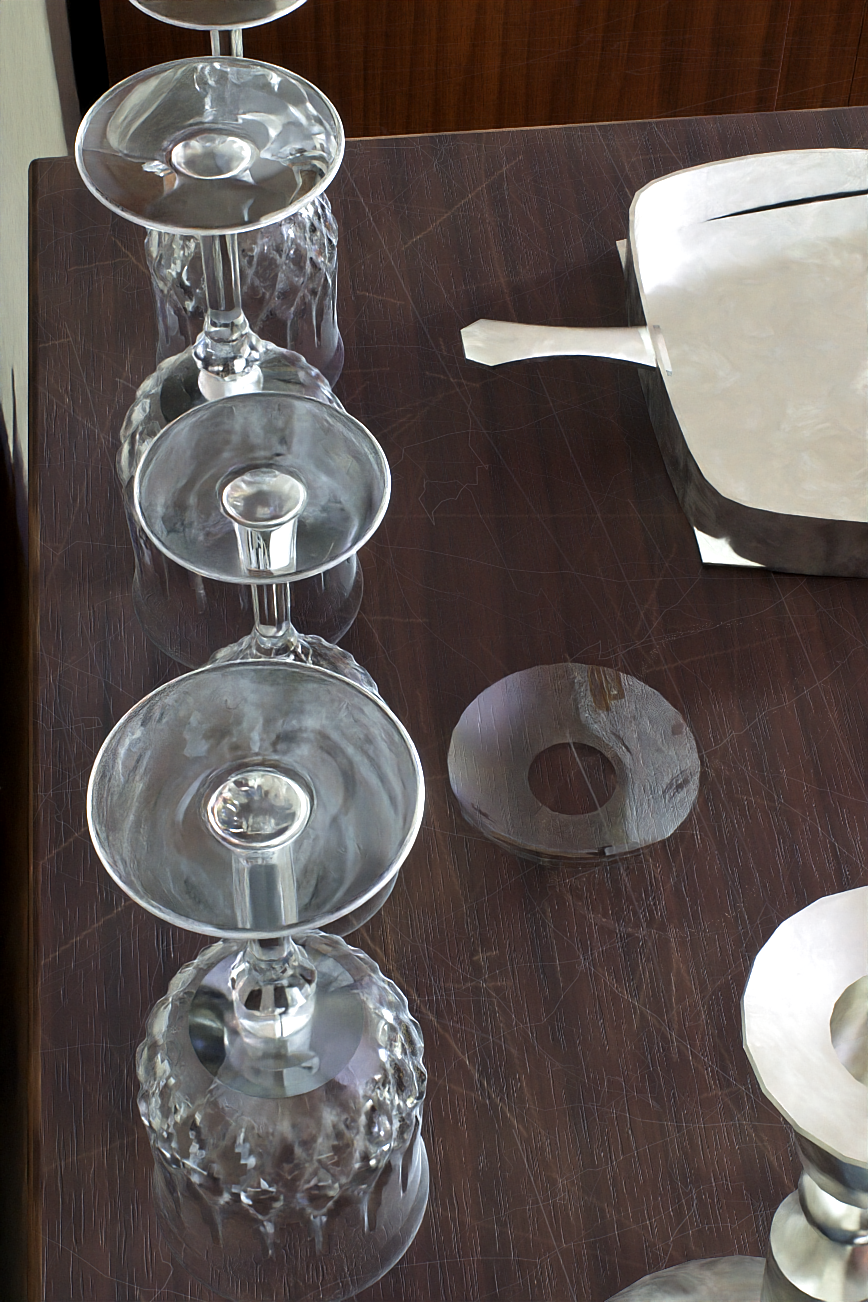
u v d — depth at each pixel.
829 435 0.741
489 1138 0.596
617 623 0.697
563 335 0.727
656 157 0.824
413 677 0.685
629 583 0.707
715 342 0.765
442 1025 0.616
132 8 1.410
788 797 0.660
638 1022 0.616
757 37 1.467
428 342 0.768
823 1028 0.380
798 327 0.770
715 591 0.705
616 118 1.506
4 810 0.780
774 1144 0.595
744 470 0.731
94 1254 0.577
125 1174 0.590
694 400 0.749
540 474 0.733
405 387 0.756
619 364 0.763
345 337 0.769
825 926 0.389
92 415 0.748
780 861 0.647
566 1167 0.591
